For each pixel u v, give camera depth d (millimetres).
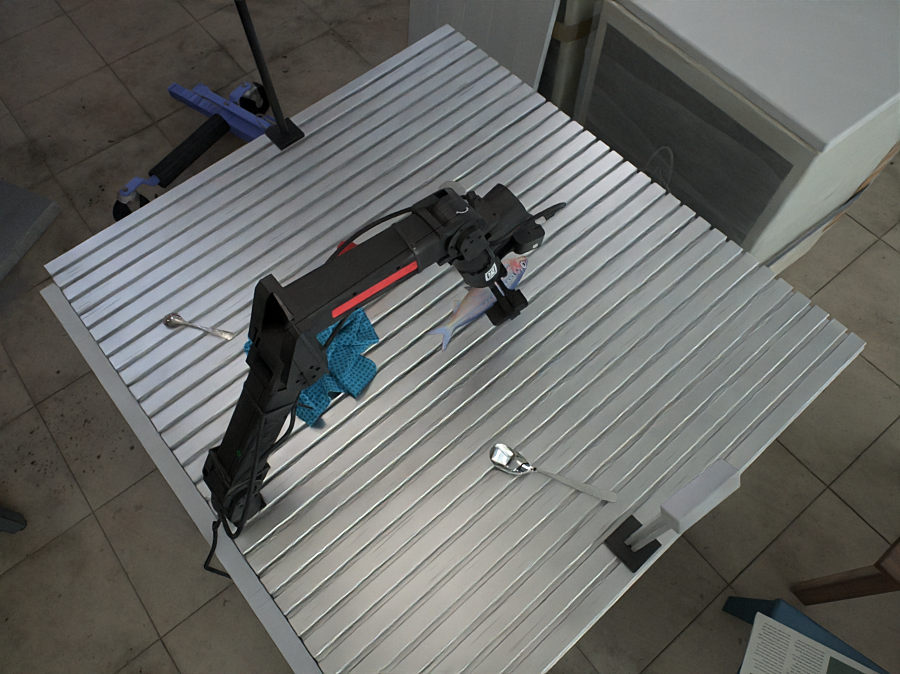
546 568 944
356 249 732
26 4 2733
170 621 1639
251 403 789
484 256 854
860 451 1791
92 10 2707
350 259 724
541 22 1573
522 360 1107
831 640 1341
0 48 2615
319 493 1003
